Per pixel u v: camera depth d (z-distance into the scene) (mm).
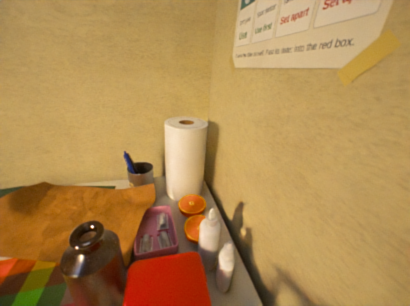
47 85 463
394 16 137
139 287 241
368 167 158
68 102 491
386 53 141
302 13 216
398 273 143
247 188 373
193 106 589
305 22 212
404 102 134
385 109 145
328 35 186
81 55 455
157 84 532
